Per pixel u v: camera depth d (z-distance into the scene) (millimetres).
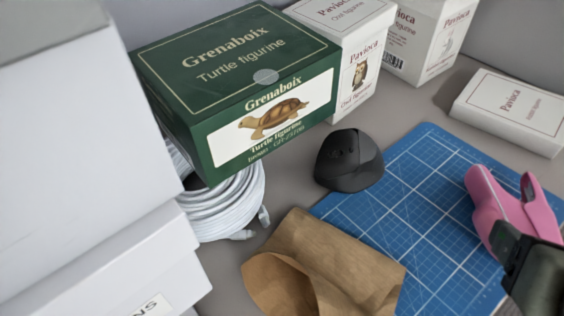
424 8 528
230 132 330
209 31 393
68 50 124
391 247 423
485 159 502
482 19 611
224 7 535
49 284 178
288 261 397
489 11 596
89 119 145
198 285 274
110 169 166
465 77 628
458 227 435
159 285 236
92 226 180
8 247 155
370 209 459
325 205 466
